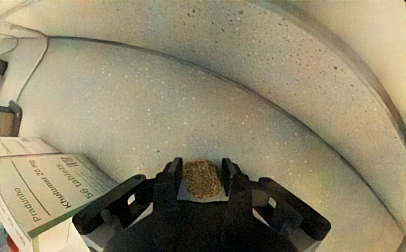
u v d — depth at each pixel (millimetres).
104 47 144
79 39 140
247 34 70
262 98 139
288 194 79
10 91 159
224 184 127
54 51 146
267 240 50
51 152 144
